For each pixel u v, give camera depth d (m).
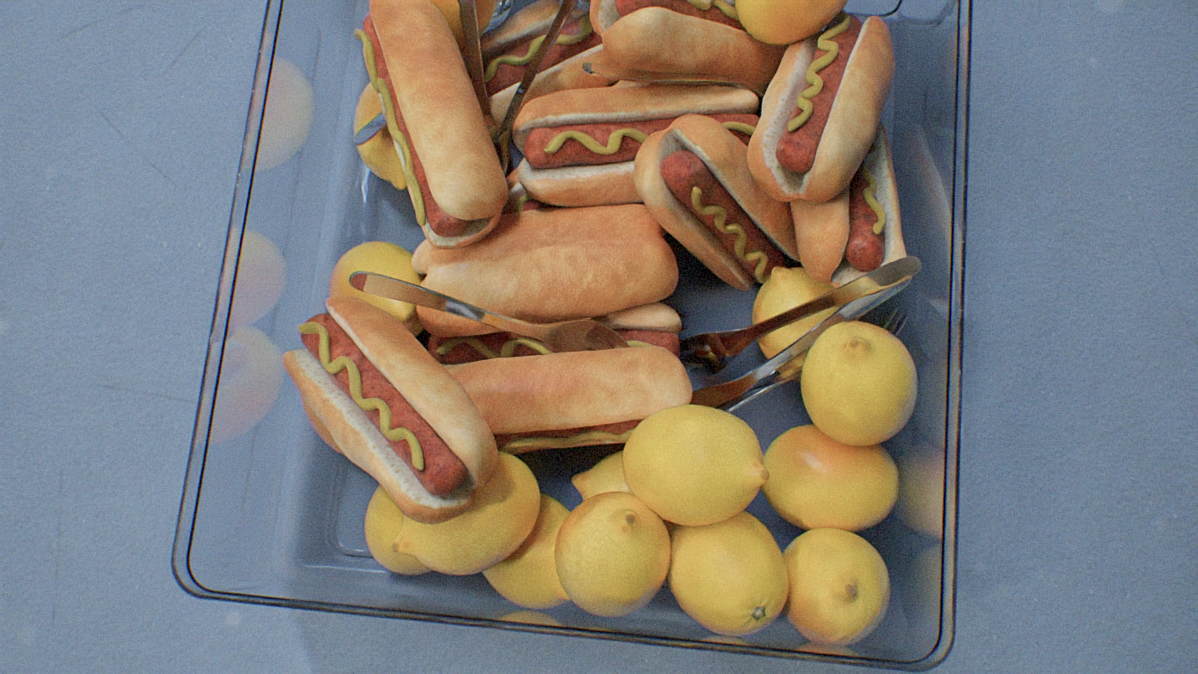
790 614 0.545
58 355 0.662
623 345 0.599
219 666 0.624
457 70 0.562
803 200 0.586
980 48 0.699
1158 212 0.676
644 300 0.596
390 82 0.575
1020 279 0.668
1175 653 0.622
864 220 0.563
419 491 0.491
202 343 0.663
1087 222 0.675
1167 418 0.650
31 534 0.640
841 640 0.534
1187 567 0.632
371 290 0.518
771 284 0.607
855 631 0.529
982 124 0.689
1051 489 0.641
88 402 0.656
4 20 0.708
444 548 0.525
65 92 0.697
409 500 0.486
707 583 0.519
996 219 0.676
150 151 0.688
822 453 0.564
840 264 0.584
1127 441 0.647
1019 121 0.689
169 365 0.660
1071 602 0.628
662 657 0.623
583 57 0.648
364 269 0.600
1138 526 0.637
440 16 0.580
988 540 0.635
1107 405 0.651
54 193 0.683
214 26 0.706
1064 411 0.651
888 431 0.542
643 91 0.600
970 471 0.644
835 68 0.582
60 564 0.636
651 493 0.522
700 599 0.522
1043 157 0.684
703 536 0.532
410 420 0.505
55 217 0.680
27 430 0.652
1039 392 0.653
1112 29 0.702
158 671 0.623
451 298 0.539
